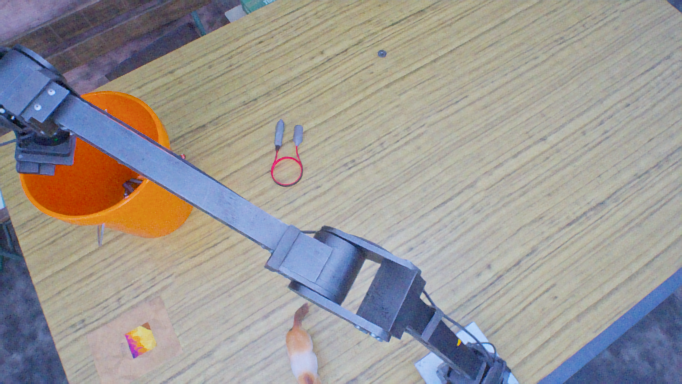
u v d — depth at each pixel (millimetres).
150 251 911
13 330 1729
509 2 1157
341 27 1133
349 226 924
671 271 875
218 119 1032
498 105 1033
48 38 1353
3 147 1014
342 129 1015
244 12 1697
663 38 1103
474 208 935
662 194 939
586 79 1058
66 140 570
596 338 831
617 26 1120
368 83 1063
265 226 430
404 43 1109
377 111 1032
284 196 953
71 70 1587
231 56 1103
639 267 879
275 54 1103
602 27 1120
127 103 754
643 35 1108
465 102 1038
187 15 1685
